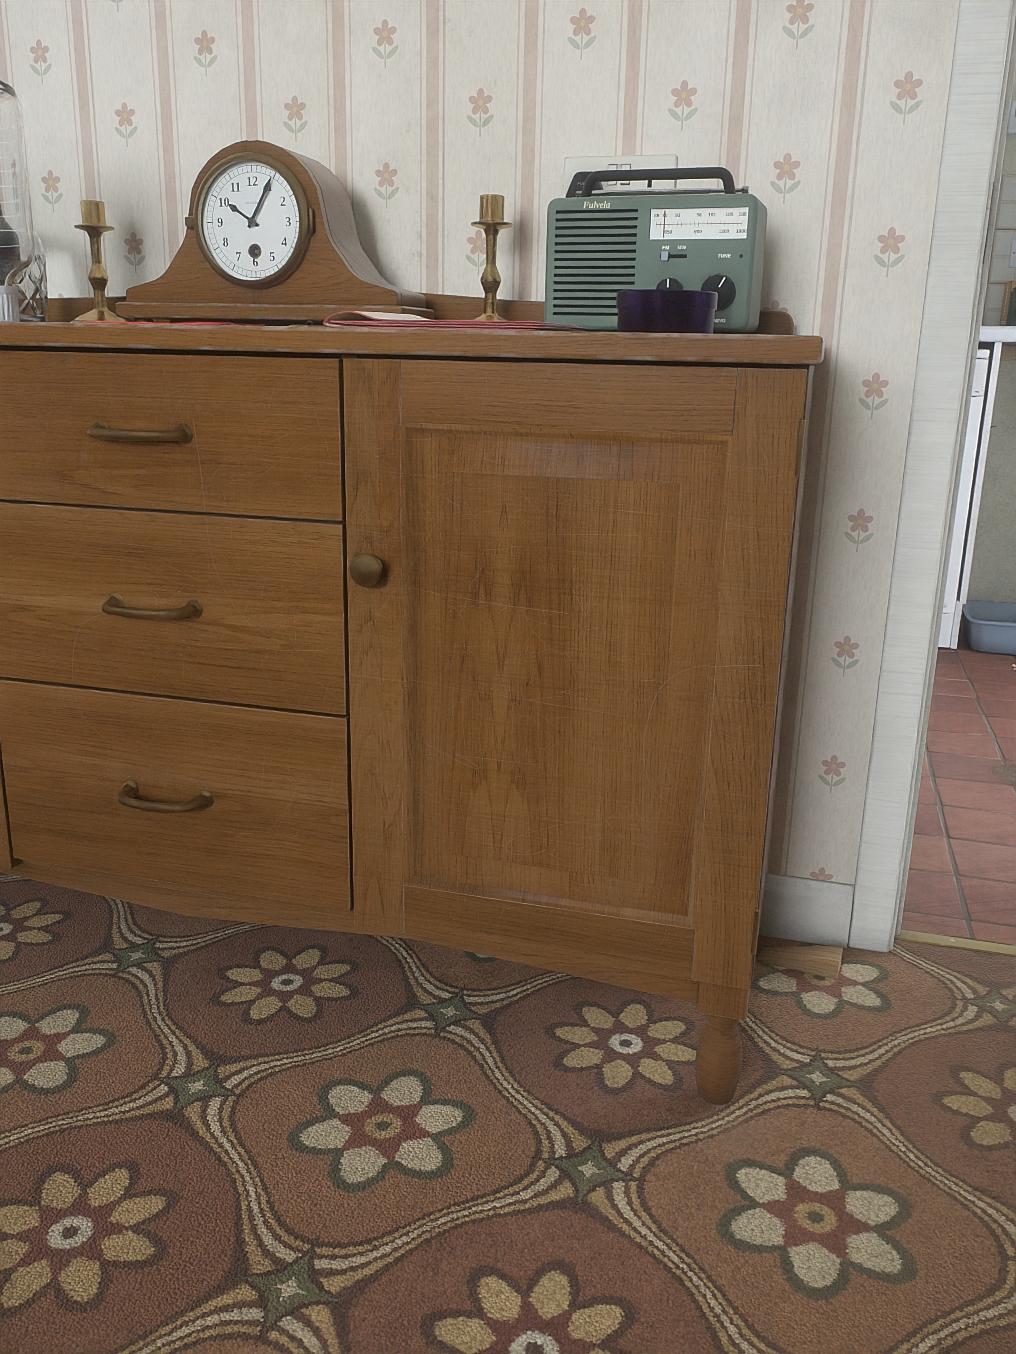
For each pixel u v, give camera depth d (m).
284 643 1.221
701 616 1.096
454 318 1.494
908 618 1.464
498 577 1.136
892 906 1.574
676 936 1.187
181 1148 1.180
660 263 1.246
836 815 1.576
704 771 1.132
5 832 1.399
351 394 1.125
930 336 1.369
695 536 1.075
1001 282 3.448
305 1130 1.211
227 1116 1.230
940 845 1.957
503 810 1.204
